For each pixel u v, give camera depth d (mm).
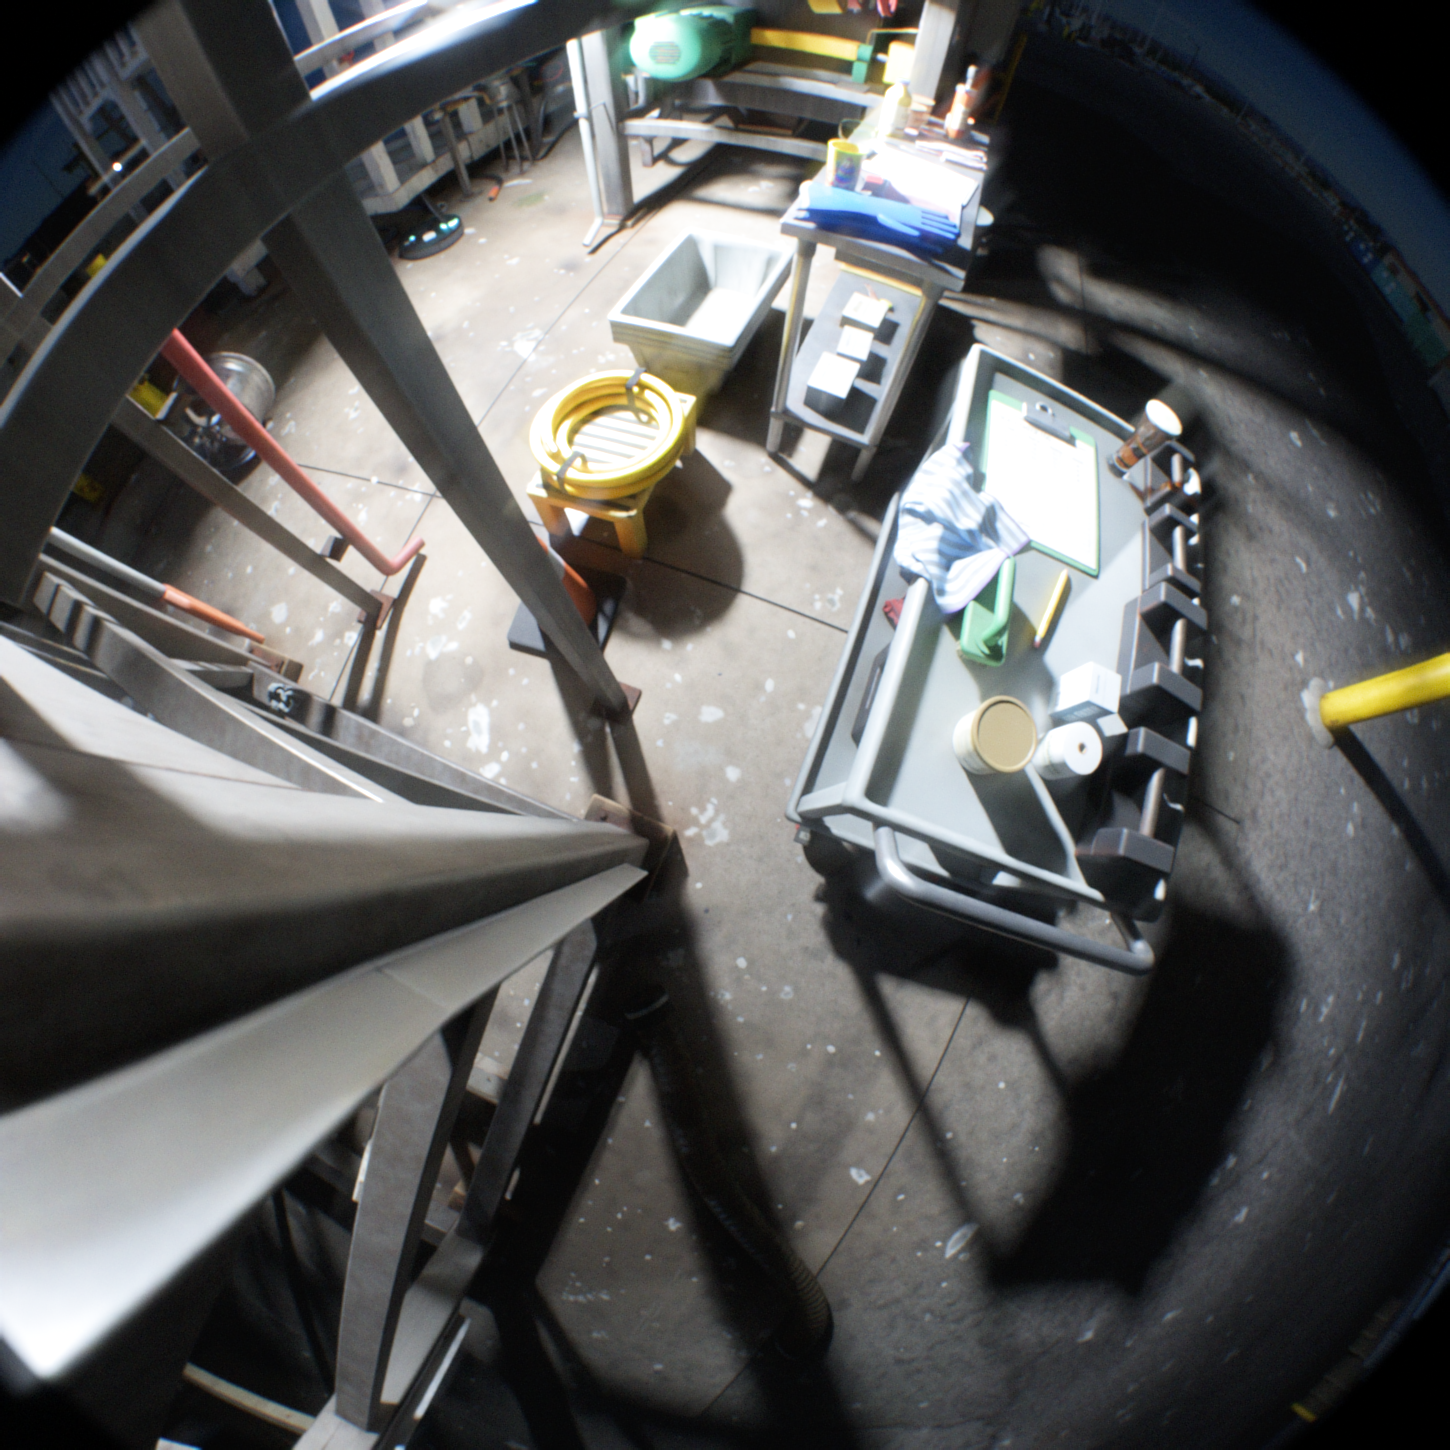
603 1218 1299
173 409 584
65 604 556
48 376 85
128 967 79
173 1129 61
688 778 1512
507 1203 1276
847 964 1433
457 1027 472
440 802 975
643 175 2006
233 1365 914
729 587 1603
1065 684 692
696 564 1609
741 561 1611
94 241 227
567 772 1515
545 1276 1250
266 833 184
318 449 1710
